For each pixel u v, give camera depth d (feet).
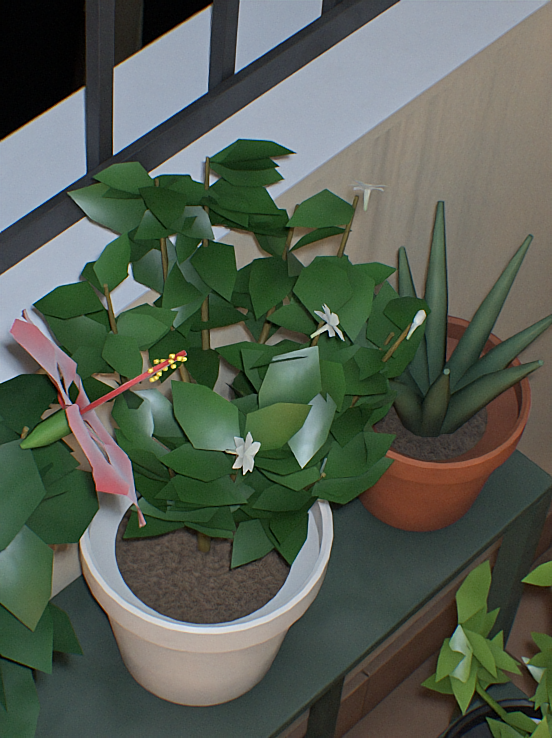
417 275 5.159
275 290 3.932
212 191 3.869
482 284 5.532
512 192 5.291
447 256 5.229
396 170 4.691
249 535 3.865
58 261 4.199
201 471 3.540
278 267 3.974
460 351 4.611
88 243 4.232
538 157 5.277
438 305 4.592
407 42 4.637
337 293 3.459
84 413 2.826
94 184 3.871
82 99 4.471
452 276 5.337
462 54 4.625
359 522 4.851
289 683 4.587
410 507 4.726
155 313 3.669
